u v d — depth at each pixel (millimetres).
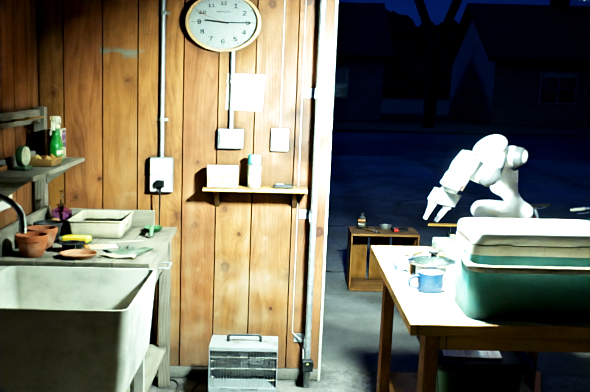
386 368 3539
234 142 3734
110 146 3778
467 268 2493
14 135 3421
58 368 2506
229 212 3838
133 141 3775
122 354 2508
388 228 5827
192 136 3773
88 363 2502
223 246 3867
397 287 2857
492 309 2480
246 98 3741
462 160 3258
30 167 3176
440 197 3293
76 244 3152
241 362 3625
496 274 2458
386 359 3532
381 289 5716
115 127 3763
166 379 3842
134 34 3688
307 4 3670
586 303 2478
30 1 3564
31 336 2480
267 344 3661
